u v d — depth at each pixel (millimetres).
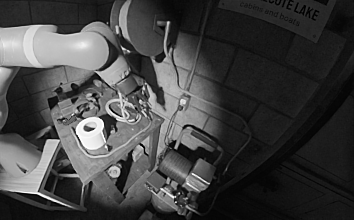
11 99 510
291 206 492
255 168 480
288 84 369
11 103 516
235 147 629
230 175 738
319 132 320
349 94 201
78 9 715
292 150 392
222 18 416
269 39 352
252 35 382
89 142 471
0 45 117
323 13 199
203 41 506
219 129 646
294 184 448
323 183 319
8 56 140
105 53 237
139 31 368
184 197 458
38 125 781
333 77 209
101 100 864
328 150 305
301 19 253
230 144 641
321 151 327
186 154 907
